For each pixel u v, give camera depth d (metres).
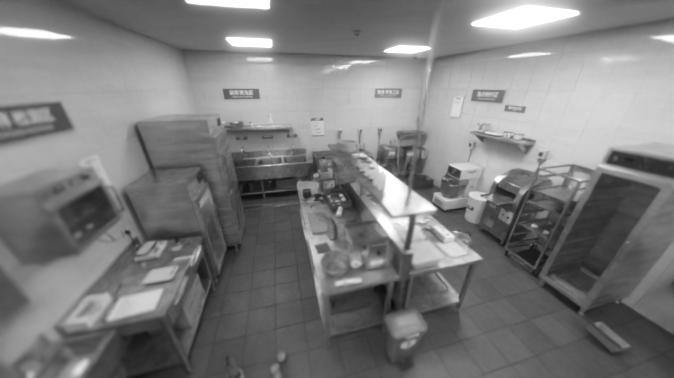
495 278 2.987
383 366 2.047
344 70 4.918
